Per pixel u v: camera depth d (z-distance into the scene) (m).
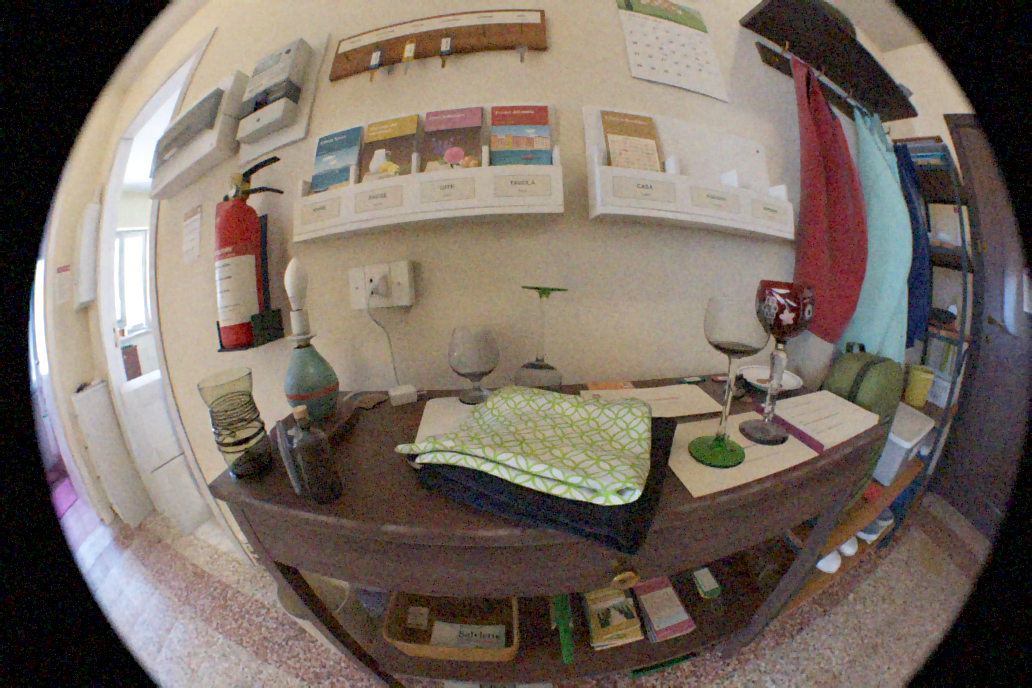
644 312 0.572
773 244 0.551
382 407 0.493
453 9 0.382
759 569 0.612
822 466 0.261
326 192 0.417
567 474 0.247
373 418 0.451
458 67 0.432
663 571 0.288
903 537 0.482
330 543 0.252
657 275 0.556
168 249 0.436
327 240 0.491
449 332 0.559
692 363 0.604
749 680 0.363
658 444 0.308
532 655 0.486
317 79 0.396
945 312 0.438
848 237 0.425
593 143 0.479
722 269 0.560
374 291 0.468
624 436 0.329
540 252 0.535
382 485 0.293
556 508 0.227
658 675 0.494
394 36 0.379
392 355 0.532
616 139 0.462
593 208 0.485
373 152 0.439
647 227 0.534
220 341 0.430
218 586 0.526
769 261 0.560
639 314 0.572
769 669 0.366
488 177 0.435
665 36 0.414
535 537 0.242
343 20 0.350
